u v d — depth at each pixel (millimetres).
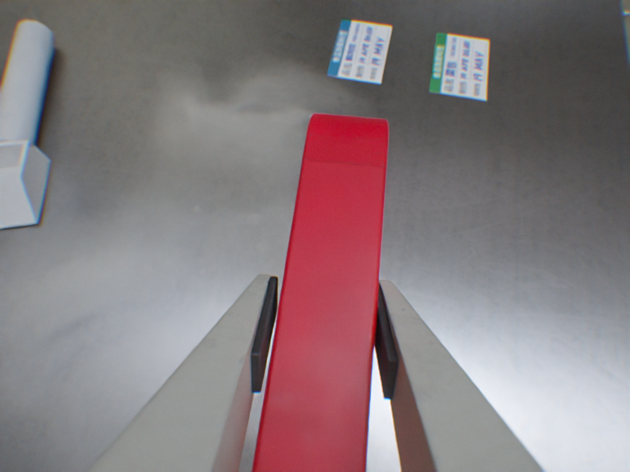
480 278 225
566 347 209
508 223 239
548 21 308
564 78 284
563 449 190
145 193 250
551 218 240
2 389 204
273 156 260
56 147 264
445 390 68
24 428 196
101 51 300
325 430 84
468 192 248
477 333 213
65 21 313
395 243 234
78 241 237
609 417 196
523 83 283
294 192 249
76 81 288
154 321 217
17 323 217
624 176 251
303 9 316
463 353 208
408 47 298
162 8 318
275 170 255
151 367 207
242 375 72
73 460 190
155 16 315
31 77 264
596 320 215
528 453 56
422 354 77
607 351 208
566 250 231
